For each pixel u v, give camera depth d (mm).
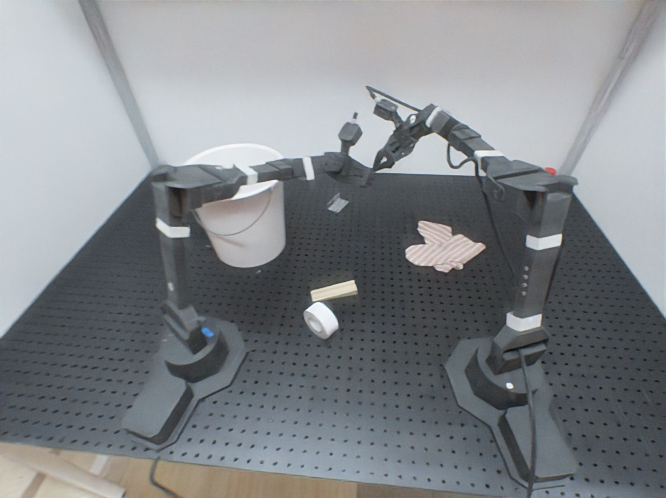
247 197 795
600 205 1069
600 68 1010
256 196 808
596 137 1103
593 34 953
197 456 639
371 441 641
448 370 730
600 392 696
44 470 921
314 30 1015
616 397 688
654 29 894
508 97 1093
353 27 1000
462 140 636
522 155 1227
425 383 720
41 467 904
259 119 1229
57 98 947
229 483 1277
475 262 972
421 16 964
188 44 1075
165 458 628
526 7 926
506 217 1116
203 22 1028
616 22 928
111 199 1176
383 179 1299
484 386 655
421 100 1127
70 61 981
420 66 1055
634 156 943
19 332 840
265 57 1081
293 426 664
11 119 825
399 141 808
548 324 817
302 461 620
